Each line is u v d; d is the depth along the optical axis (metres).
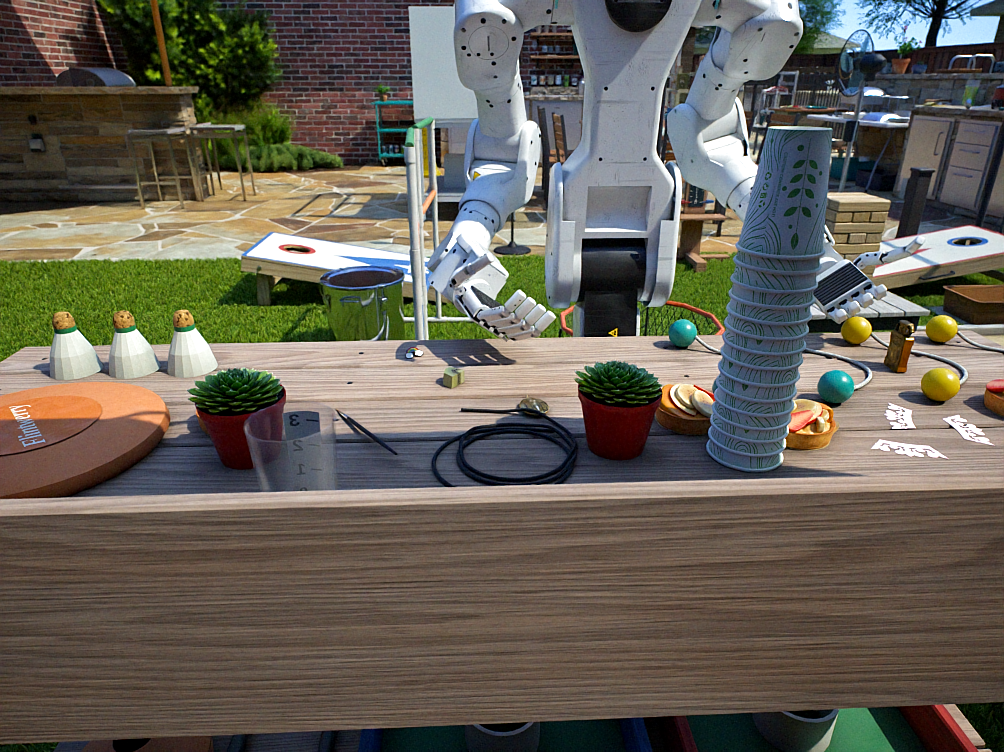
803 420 0.734
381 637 0.547
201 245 5.170
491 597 0.535
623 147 1.097
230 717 0.575
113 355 0.913
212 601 0.523
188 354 0.915
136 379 0.914
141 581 0.512
